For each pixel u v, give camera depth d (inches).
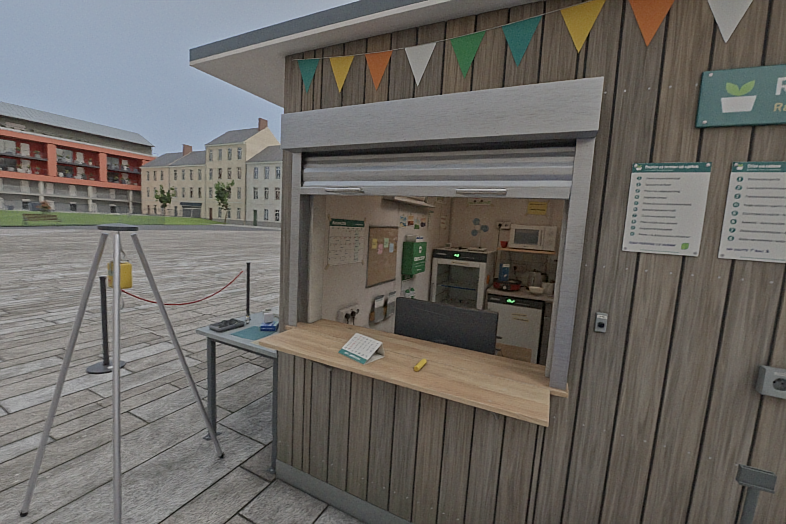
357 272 95.05
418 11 51.55
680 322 42.97
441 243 162.94
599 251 46.46
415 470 61.98
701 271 41.67
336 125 56.31
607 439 47.59
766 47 37.60
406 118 50.73
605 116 44.99
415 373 49.89
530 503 52.97
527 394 45.24
